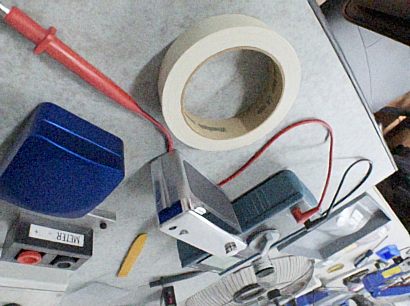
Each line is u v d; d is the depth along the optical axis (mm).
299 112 238
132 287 427
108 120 190
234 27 142
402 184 1299
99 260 333
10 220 221
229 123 216
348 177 356
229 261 339
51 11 131
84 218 247
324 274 986
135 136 207
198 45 144
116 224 285
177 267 415
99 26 144
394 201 1301
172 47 160
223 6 155
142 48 160
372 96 783
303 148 279
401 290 1218
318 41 190
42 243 214
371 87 750
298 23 175
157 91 184
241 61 185
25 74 150
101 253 321
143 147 217
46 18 133
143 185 251
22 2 124
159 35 157
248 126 207
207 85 192
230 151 250
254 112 211
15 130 173
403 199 1221
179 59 146
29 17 124
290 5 165
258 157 269
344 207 478
